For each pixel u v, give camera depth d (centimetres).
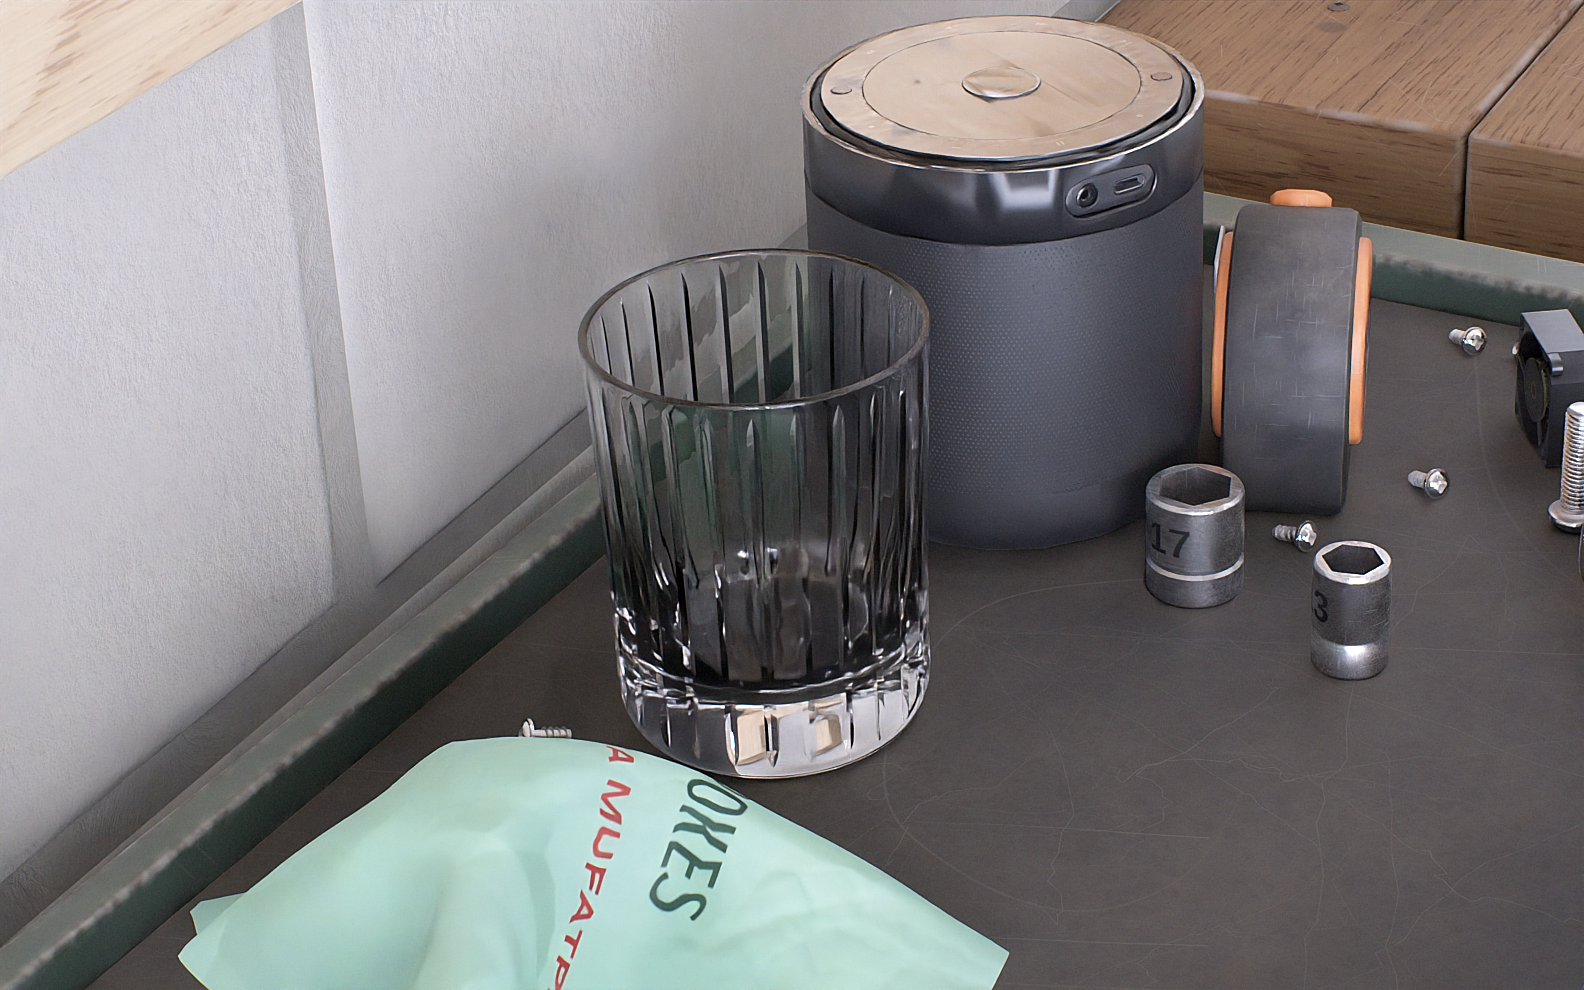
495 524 95.8
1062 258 83.0
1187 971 72.7
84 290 77.9
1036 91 85.5
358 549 90.0
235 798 78.0
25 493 77.4
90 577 80.1
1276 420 87.5
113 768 82.3
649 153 99.0
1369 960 72.7
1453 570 86.3
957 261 83.1
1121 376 85.2
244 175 82.4
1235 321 87.1
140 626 82.2
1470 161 114.4
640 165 98.7
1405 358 96.3
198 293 81.7
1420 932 73.4
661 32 98.3
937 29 89.4
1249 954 73.1
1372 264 99.5
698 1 99.8
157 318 80.5
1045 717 81.4
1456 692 81.5
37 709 79.3
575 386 97.8
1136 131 83.2
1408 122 115.2
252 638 86.4
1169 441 87.3
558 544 87.5
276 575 86.8
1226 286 88.0
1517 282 97.5
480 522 95.1
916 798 78.8
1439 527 88.2
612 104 96.6
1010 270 83.0
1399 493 89.8
